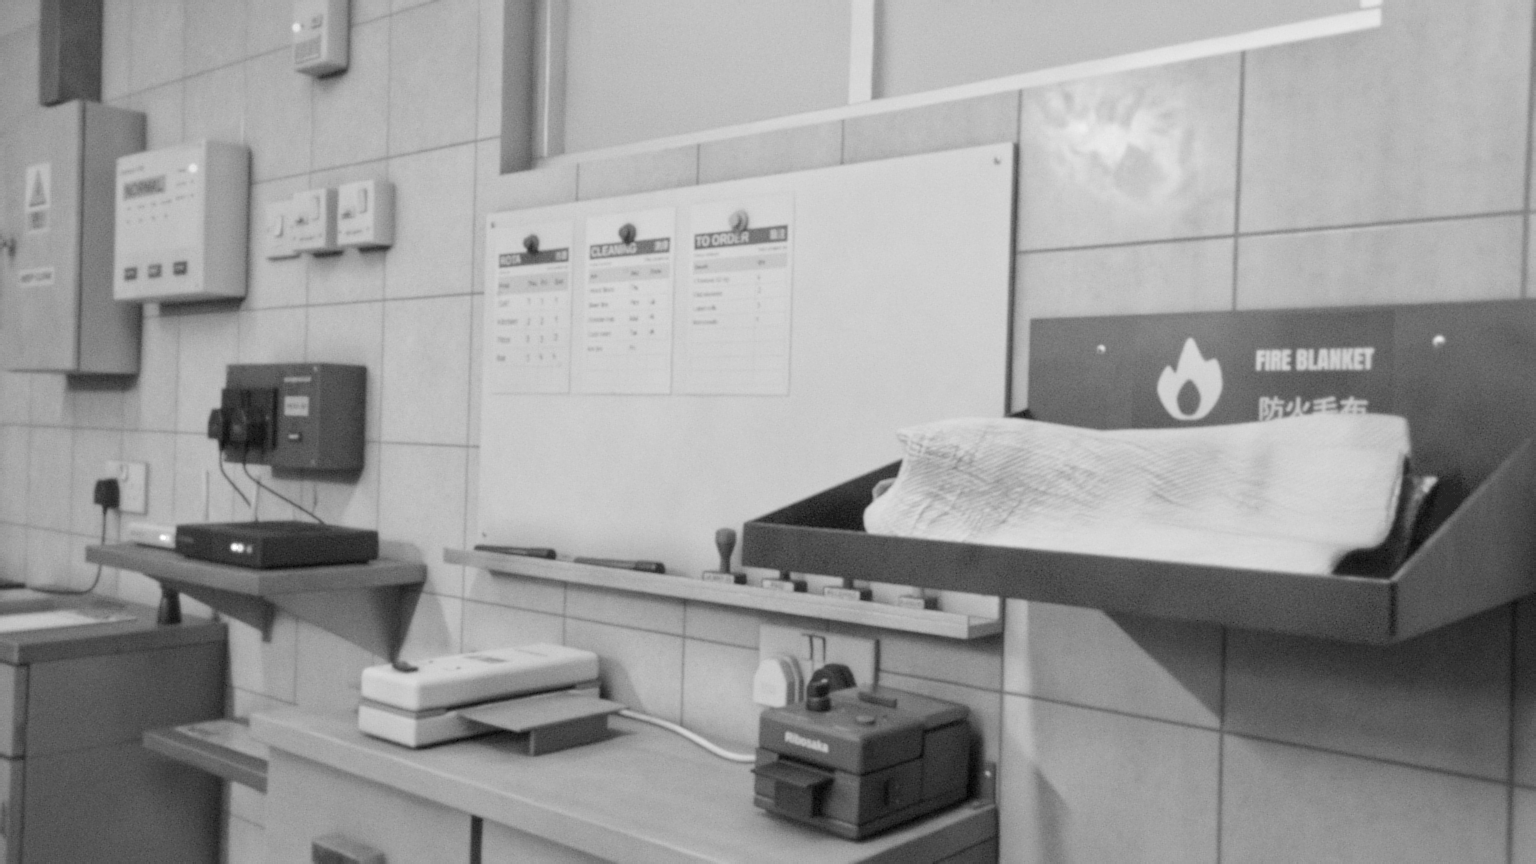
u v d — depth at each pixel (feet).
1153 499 2.641
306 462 5.896
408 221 5.840
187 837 6.684
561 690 4.737
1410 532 2.646
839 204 4.222
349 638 5.674
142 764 6.499
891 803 3.486
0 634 6.294
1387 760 3.165
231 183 6.669
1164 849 3.517
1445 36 3.114
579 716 4.332
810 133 4.352
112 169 7.368
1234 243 3.423
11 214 7.777
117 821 6.417
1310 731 3.279
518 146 5.500
